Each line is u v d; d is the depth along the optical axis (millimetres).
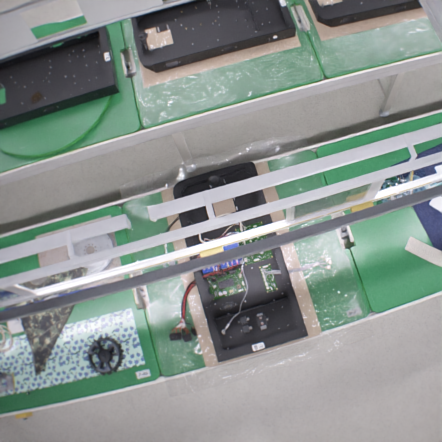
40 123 2909
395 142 1812
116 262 2666
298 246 2711
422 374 3214
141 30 3186
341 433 3080
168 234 1723
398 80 3406
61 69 3040
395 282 2646
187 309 2587
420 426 3090
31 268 2643
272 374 3216
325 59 3121
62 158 2909
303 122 3854
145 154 3752
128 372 2464
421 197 1664
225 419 3106
